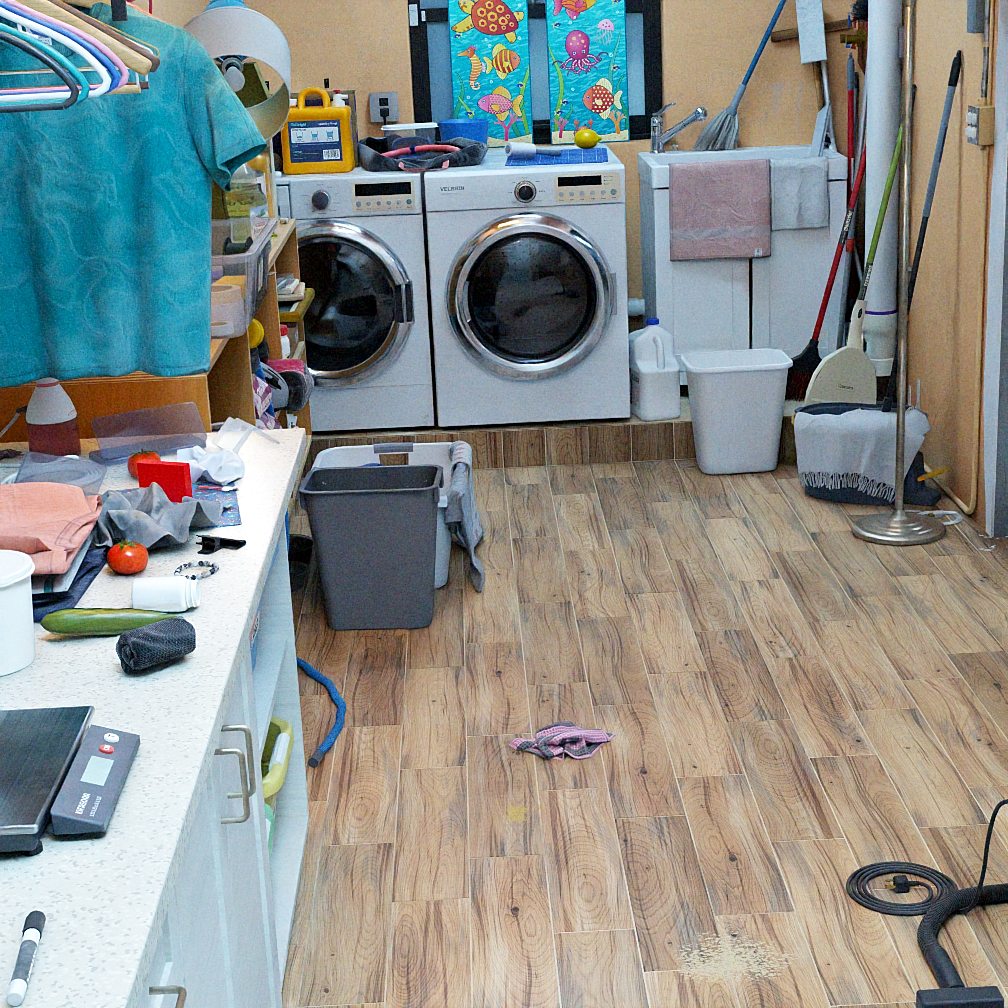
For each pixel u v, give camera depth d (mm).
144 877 1726
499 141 7003
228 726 2348
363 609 4911
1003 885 3386
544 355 6341
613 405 6404
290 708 3537
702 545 5516
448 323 6301
